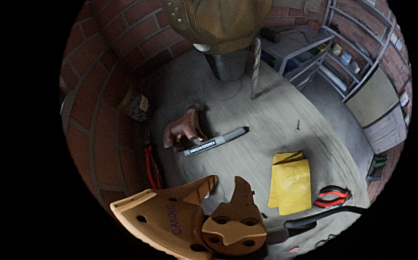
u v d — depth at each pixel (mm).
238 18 105
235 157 169
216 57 197
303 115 204
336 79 1104
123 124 175
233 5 90
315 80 1364
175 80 303
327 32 649
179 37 354
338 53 949
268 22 535
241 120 214
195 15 91
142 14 186
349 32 669
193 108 212
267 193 119
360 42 563
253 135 192
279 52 386
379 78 321
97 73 97
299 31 558
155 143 183
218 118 220
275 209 92
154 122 217
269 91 252
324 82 1327
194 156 171
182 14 87
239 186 56
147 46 288
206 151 178
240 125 207
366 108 603
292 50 396
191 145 185
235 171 152
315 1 486
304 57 722
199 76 302
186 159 167
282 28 573
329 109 1045
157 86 297
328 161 128
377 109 394
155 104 252
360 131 696
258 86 263
